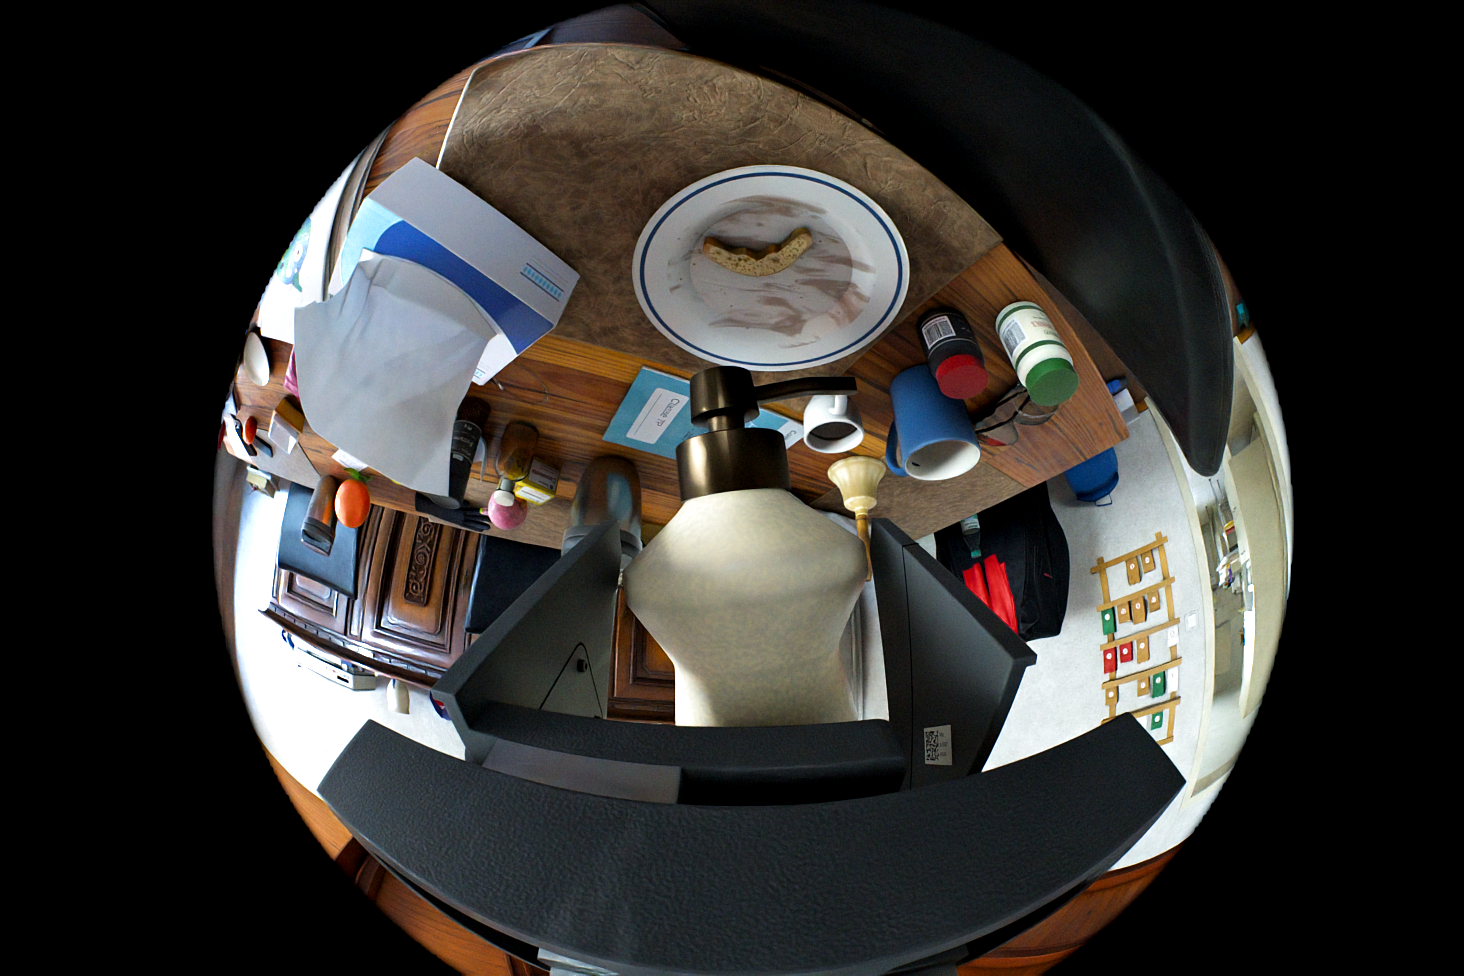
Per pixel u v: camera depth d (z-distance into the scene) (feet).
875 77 0.335
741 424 0.395
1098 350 3.637
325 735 2.974
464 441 1.289
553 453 1.788
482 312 0.755
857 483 1.844
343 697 3.623
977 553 3.947
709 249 0.835
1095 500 4.874
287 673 2.770
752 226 0.810
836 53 0.279
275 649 2.685
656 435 1.664
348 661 3.032
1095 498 4.879
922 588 0.259
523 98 0.346
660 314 1.023
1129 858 1.926
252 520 2.766
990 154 0.392
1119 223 0.232
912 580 0.277
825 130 0.554
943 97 0.276
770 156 0.634
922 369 1.252
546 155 0.545
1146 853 1.588
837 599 0.318
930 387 1.217
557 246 0.821
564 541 1.645
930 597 0.245
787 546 0.302
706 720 0.324
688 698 0.342
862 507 1.850
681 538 0.327
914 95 0.336
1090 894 1.973
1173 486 3.680
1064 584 3.802
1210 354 0.226
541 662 0.205
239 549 2.242
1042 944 1.382
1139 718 3.295
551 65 0.268
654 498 2.238
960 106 0.274
